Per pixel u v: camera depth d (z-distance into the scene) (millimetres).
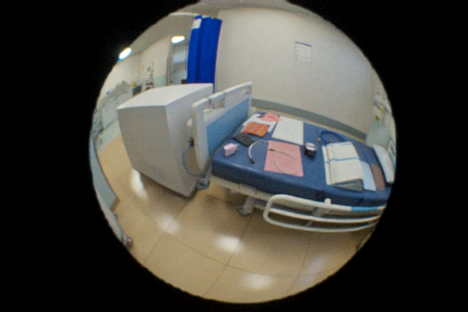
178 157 927
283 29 1538
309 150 841
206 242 911
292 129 1138
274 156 835
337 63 1505
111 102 2466
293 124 1225
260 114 1358
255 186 769
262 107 2544
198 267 679
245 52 2074
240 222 1110
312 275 528
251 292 475
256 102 2533
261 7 1247
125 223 754
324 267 564
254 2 983
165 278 392
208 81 2321
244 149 877
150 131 835
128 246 483
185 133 961
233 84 2514
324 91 1944
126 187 1173
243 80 2406
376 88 1102
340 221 597
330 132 1160
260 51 1978
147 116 768
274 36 1703
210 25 1549
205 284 520
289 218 1140
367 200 515
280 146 925
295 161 805
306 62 1790
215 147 957
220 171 811
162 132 801
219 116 898
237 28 1783
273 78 2196
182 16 1265
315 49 1558
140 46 2089
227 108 973
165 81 3469
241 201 1302
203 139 791
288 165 773
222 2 1003
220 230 1028
